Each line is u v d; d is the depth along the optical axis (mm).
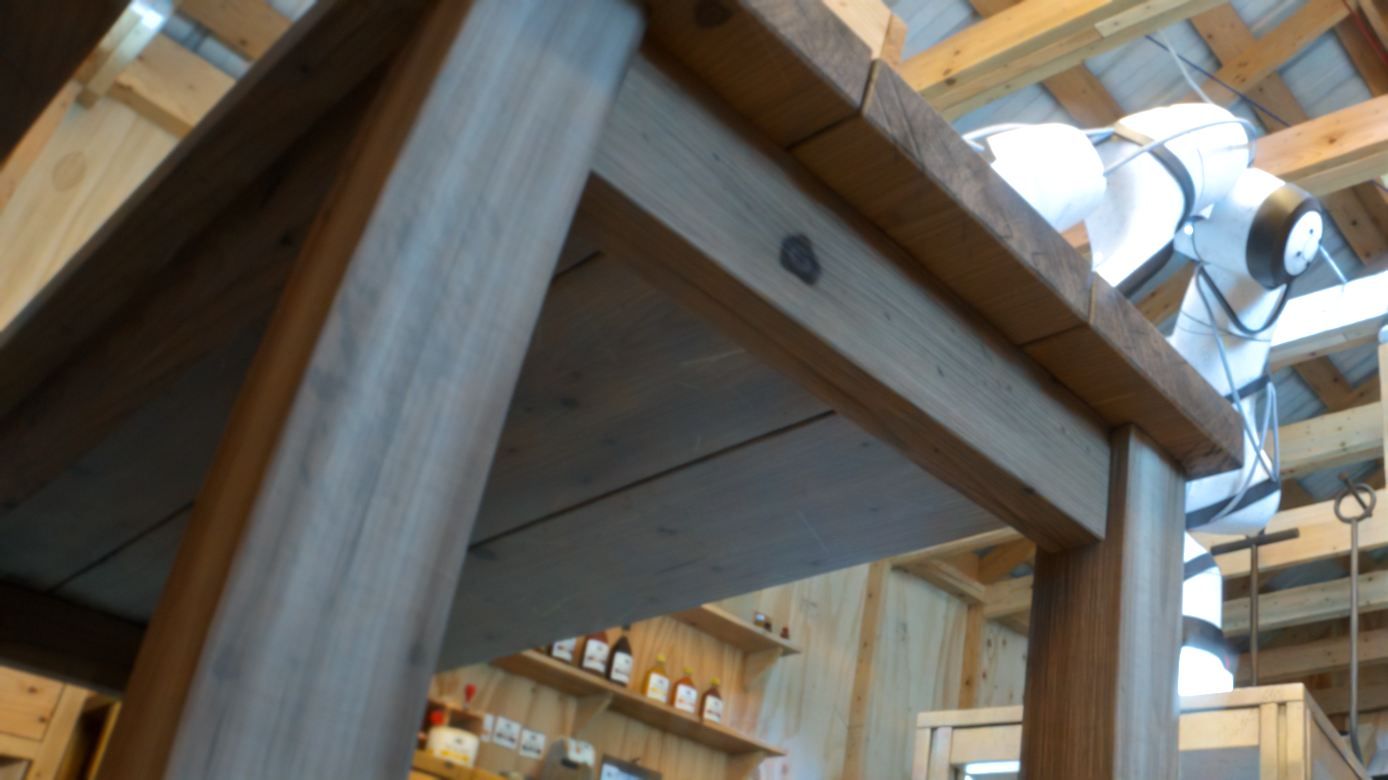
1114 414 700
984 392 601
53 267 2333
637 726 3582
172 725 245
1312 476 6039
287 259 415
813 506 808
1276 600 5372
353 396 299
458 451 327
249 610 263
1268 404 1392
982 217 551
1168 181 1087
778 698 4271
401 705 297
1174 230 1103
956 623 5278
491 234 348
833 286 514
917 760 1169
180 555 291
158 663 268
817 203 513
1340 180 2844
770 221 485
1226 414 748
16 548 895
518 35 366
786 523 831
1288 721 1081
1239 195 1225
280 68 436
